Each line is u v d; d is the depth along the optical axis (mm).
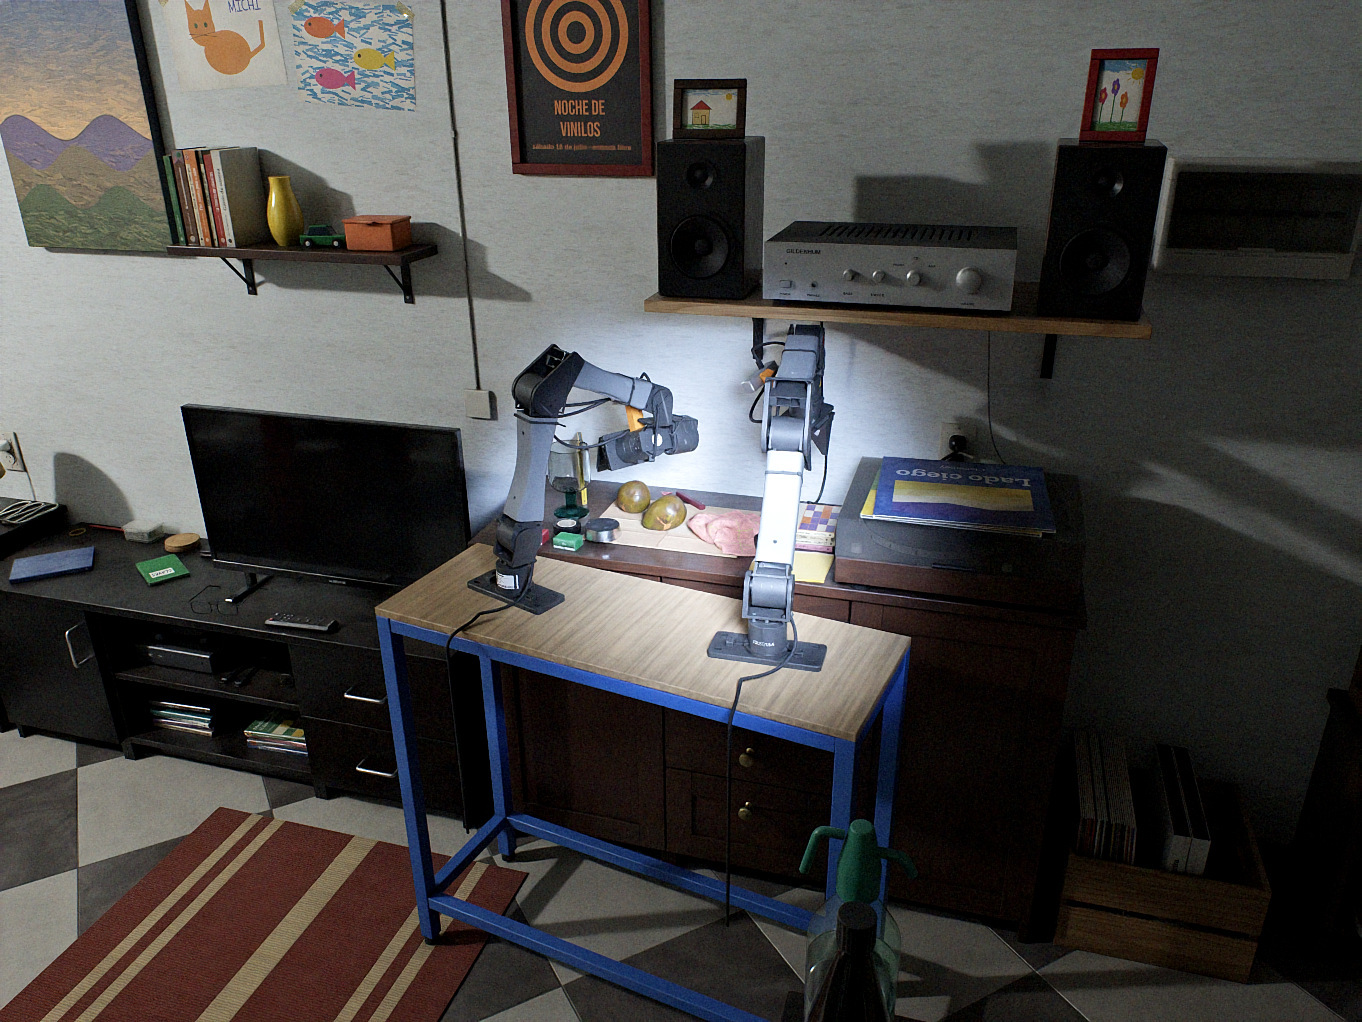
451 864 2238
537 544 1885
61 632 2675
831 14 1975
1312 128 1824
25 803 2656
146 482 2939
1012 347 2114
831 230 1915
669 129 2144
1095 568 2240
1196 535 2152
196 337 2695
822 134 2062
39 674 2765
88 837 2535
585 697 2269
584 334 2376
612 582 1973
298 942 2217
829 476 2336
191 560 2808
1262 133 1848
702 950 2190
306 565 2559
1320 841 2163
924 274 1741
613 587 1954
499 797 2361
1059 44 1886
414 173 2345
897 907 2296
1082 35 1870
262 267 2556
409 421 2604
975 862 2140
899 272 1752
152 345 2746
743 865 2315
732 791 2244
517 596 1900
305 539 2528
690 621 1831
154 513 2976
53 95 2498
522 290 2378
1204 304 1981
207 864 2438
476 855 2294
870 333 2186
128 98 2442
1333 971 2122
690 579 2056
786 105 2061
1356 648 2146
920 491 1975
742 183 1797
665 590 1941
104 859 2465
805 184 2108
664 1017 2037
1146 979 2109
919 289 1753
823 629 1800
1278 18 1778
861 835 959
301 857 2457
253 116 2406
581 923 2263
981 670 1968
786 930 2239
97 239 2623
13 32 2463
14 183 2631
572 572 2014
